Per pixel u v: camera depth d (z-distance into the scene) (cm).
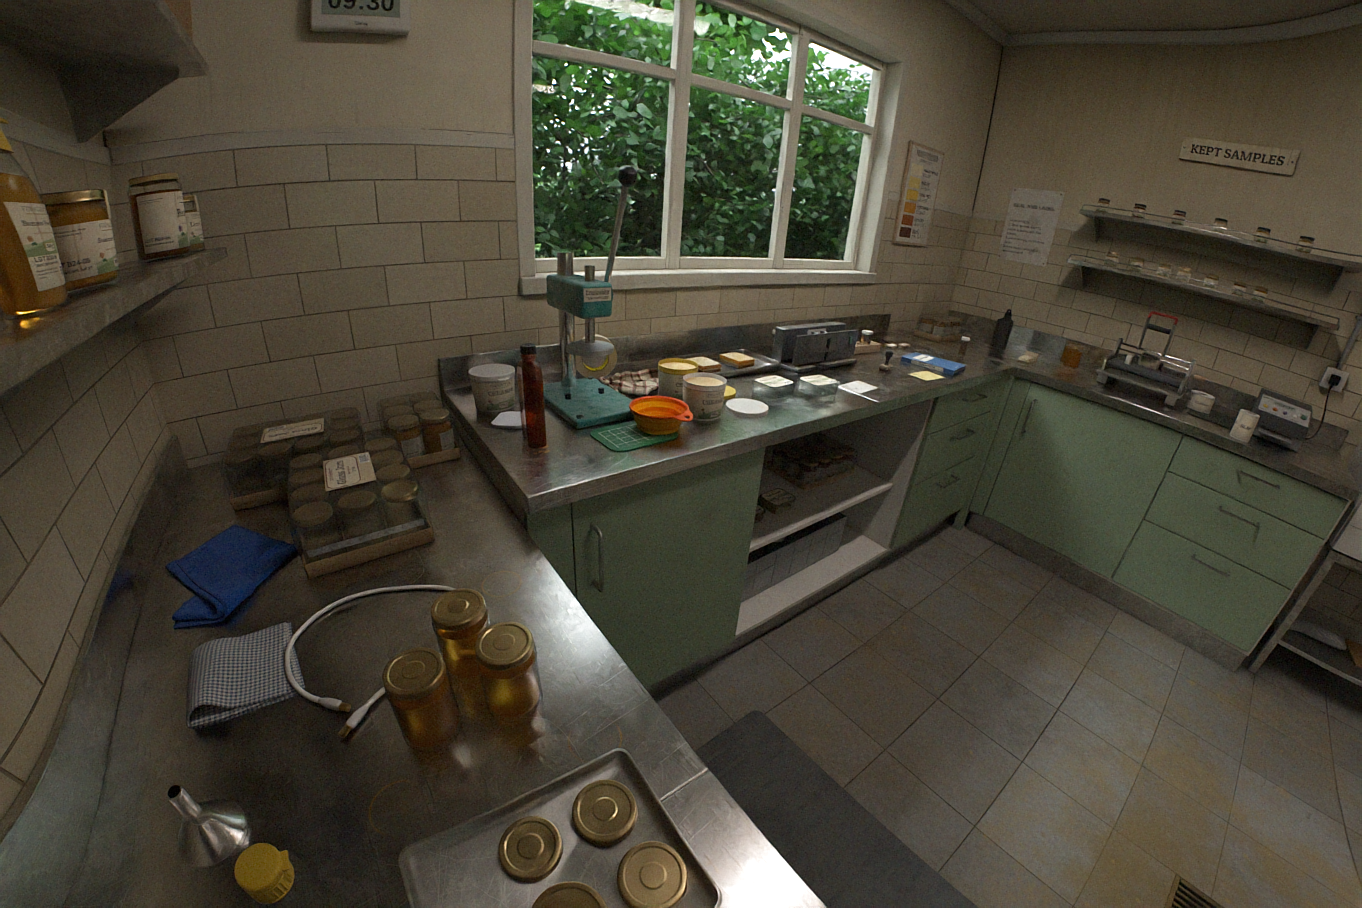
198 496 92.4
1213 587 155.8
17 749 31.1
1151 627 179.9
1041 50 204.4
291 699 55.0
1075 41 188.0
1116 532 183.7
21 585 36.9
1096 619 185.0
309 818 42.8
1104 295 216.2
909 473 187.1
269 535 83.6
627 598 116.2
